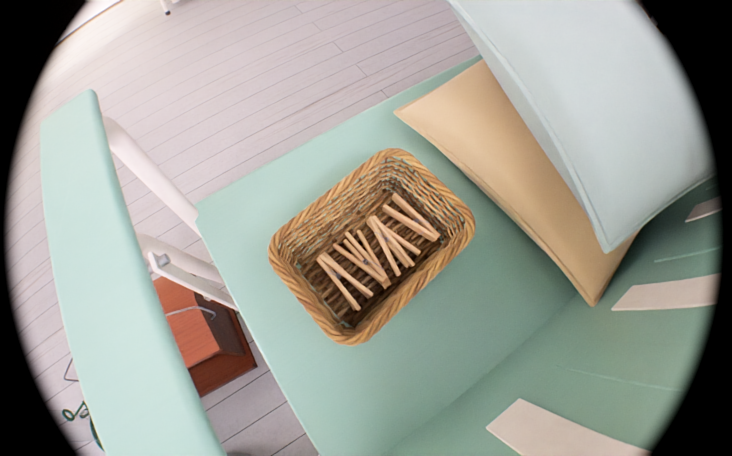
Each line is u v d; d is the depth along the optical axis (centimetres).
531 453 21.1
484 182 40.6
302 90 108.6
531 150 37.1
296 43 119.0
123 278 15.4
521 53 29.1
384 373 37.4
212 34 123.7
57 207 17.2
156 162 98.1
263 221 43.5
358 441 34.8
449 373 37.5
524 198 37.4
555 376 28.2
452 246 35.0
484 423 28.7
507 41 30.0
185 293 58.0
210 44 121.0
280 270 33.3
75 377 72.0
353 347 38.3
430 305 40.2
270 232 43.0
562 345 32.3
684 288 24.8
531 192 36.9
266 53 117.1
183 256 46.1
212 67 115.1
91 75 118.3
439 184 37.3
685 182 26.4
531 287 41.2
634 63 26.5
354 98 106.6
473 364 37.9
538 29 28.5
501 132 38.1
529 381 30.3
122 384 13.3
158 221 89.6
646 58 26.8
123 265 15.7
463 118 40.2
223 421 69.1
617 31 27.3
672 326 22.4
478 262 42.3
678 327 21.7
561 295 40.9
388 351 38.2
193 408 13.1
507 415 27.2
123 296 15.0
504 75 31.9
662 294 26.8
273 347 38.0
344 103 105.8
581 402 22.8
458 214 37.6
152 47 122.6
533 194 36.8
